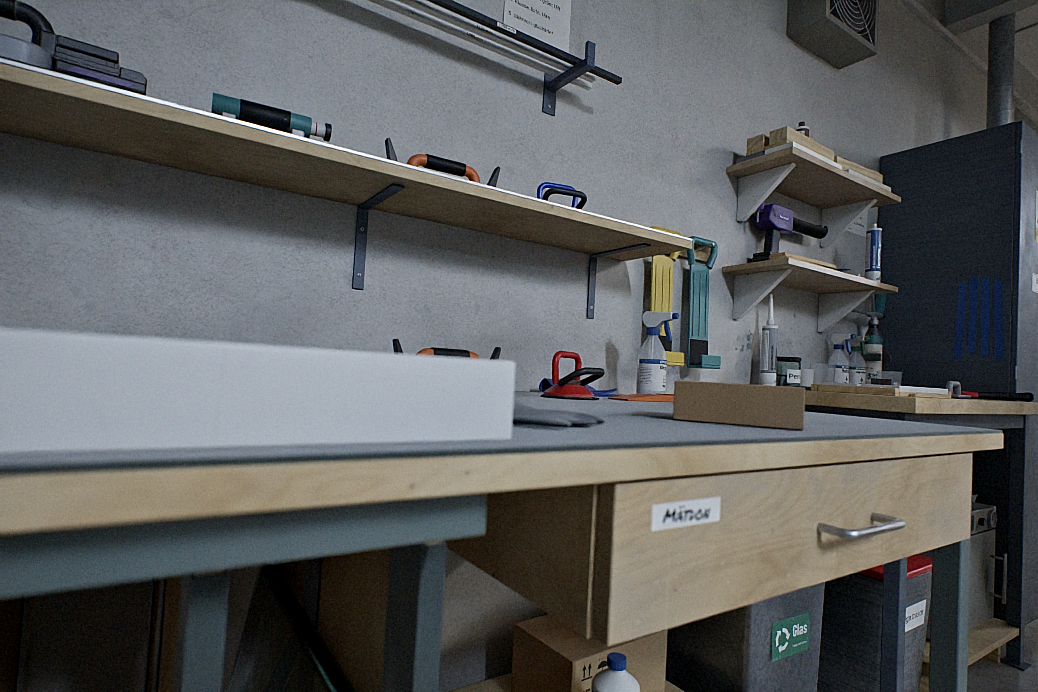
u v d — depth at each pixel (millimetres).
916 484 759
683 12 1820
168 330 1043
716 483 528
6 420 268
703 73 1875
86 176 976
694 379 1849
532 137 1494
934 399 1460
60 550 285
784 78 2132
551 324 1528
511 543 571
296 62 1166
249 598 1117
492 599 1426
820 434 640
